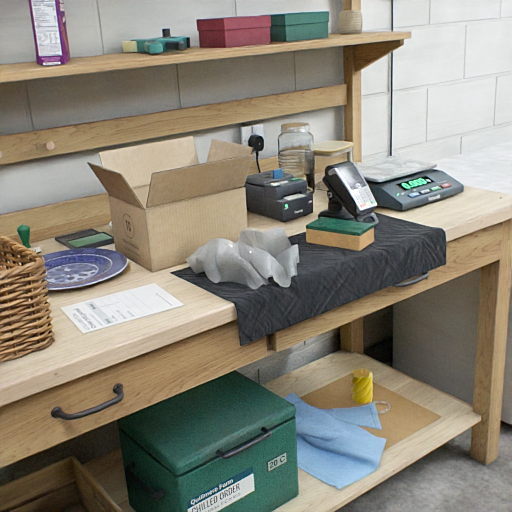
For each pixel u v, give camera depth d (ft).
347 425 7.344
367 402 7.760
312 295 5.021
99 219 6.450
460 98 9.468
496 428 7.476
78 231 6.358
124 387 4.346
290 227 6.140
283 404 6.066
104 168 5.156
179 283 5.033
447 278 6.173
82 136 6.148
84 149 6.189
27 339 4.077
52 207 6.145
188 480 5.459
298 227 6.128
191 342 4.586
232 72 7.125
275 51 6.216
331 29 7.791
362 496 7.183
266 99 7.284
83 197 6.330
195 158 6.023
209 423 5.850
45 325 4.146
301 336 5.210
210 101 7.047
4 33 5.688
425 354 8.781
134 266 5.415
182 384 4.624
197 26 6.358
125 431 5.976
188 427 5.811
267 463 5.983
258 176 6.515
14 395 3.821
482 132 9.947
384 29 8.305
